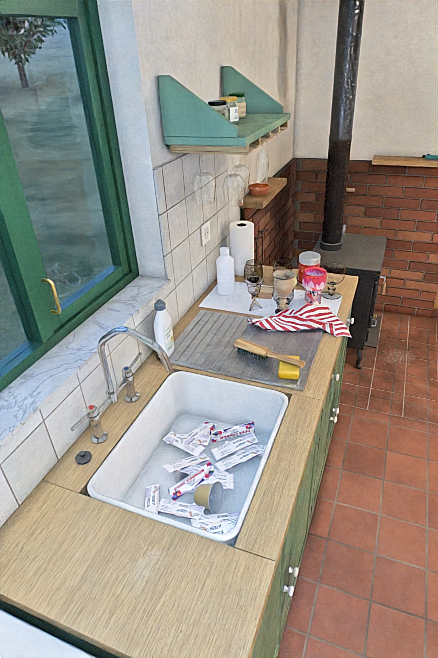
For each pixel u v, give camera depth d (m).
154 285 1.572
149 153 1.382
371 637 1.572
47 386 1.121
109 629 0.828
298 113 2.974
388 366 2.875
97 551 0.962
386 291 3.371
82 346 1.267
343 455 2.284
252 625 0.822
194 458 1.360
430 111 2.688
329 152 2.455
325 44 2.710
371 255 2.636
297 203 3.274
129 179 1.457
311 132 3.006
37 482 1.118
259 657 1.022
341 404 2.606
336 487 2.122
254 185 2.304
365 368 2.871
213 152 1.414
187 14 1.451
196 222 1.767
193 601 0.864
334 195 2.544
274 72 2.424
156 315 1.467
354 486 2.121
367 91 2.758
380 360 2.933
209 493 1.202
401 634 1.574
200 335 1.656
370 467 2.211
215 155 1.835
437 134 2.737
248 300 1.875
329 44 2.702
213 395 1.480
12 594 0.890
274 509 1.030
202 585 0.890
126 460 1.266
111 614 0.851
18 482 1.054
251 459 1.394
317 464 1.675
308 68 2.812
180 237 1.655
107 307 1.454
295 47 2.740
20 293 1.154
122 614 0.850
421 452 2.273
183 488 1.287
